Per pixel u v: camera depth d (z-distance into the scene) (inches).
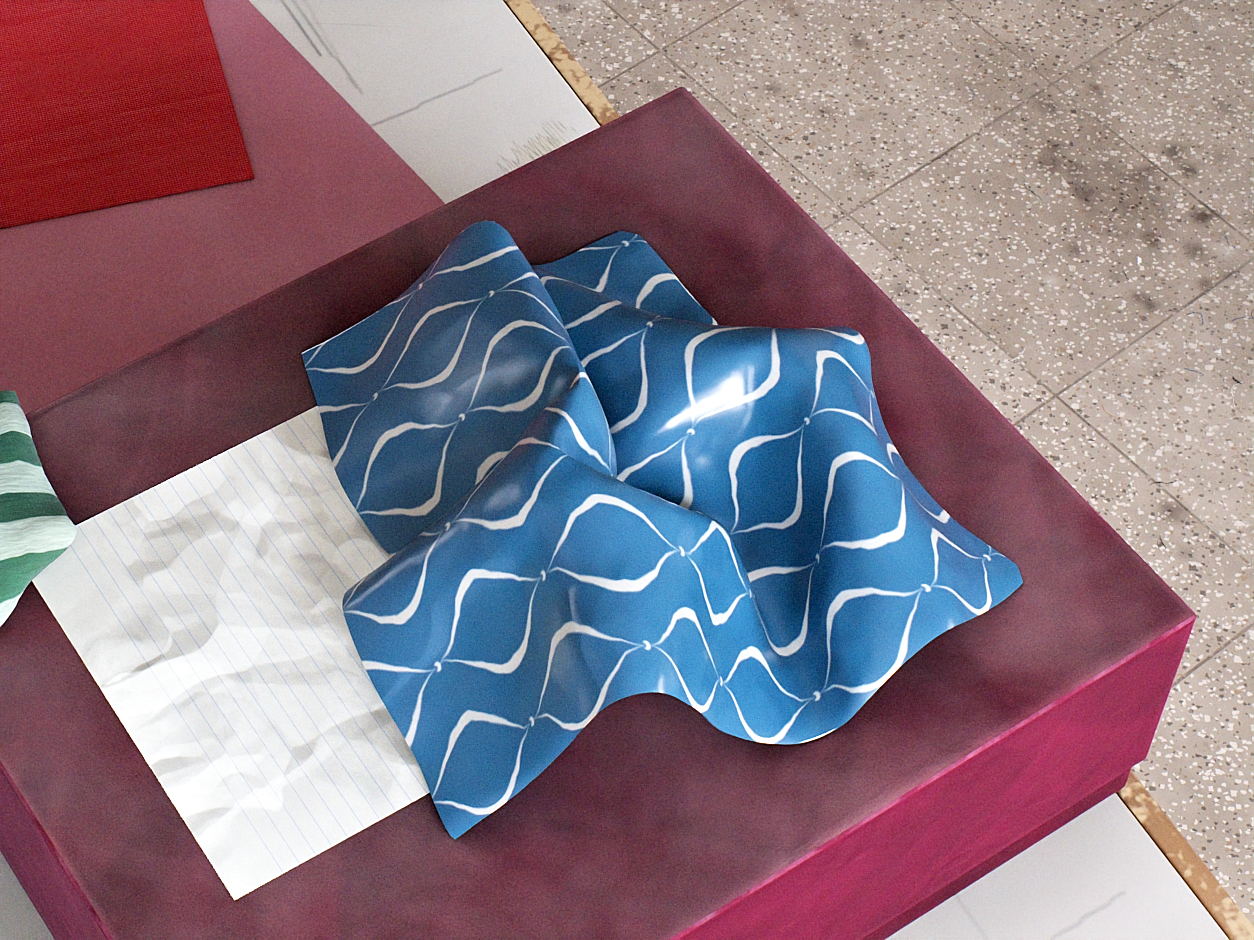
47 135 55.57
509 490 39.81
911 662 41.97
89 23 57.45
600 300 44.36
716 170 48.05
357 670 42.08
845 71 104.58
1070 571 42.90
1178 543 91.38
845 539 41.38
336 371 45.28
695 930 39.51
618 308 44.09
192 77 56.45
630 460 43.01
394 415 43.69
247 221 54.17
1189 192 100.58
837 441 41.87
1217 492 92.58
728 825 40.37
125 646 42.43
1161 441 93.89
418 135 55.47
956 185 101.02
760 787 40.74
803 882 40.61
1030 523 43.46
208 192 54.64
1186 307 97.37
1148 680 43.06
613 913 39.56
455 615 40.41
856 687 40.97
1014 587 42.63
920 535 41.44
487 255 44.19
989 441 44.43
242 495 44.09
